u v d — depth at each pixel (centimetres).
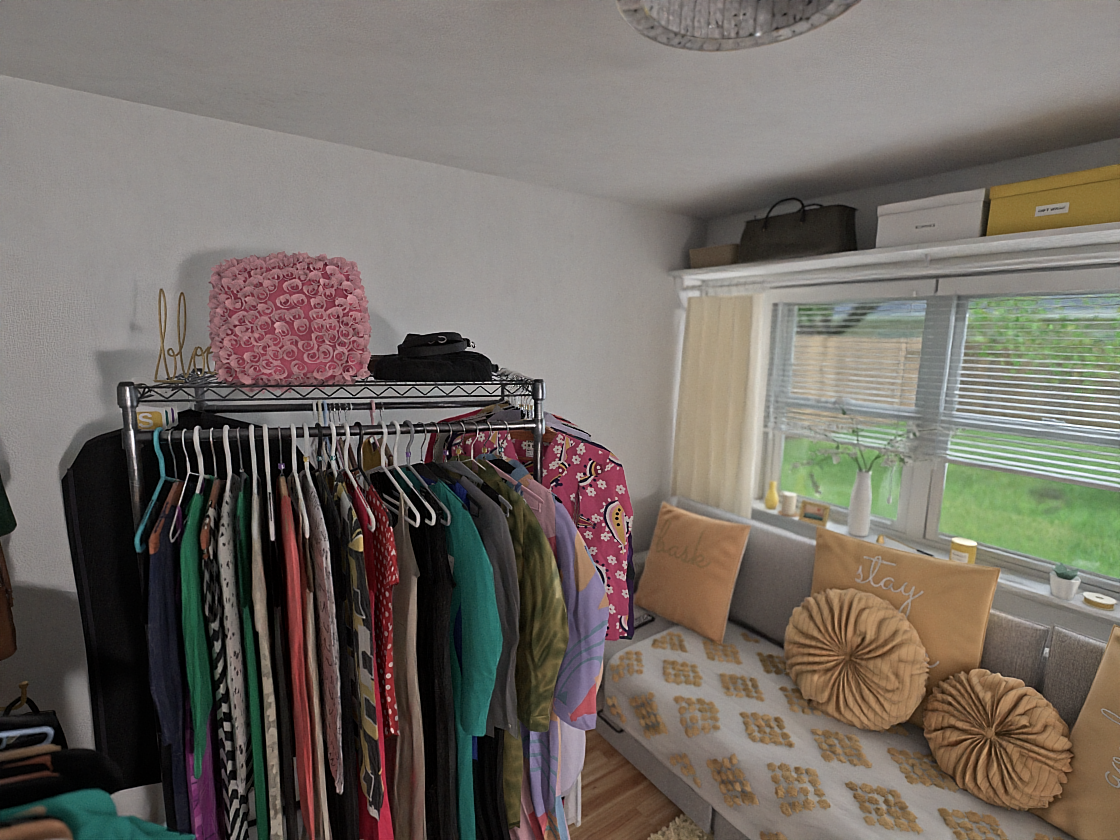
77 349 161.9
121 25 120.8
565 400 268.7
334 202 196.7
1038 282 192.2
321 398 128.5
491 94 152.4
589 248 264.6
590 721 132.8
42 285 155.8
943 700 176.3
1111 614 177.7
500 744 139.7
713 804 187.5
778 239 236.9
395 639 136.5
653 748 210.2
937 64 131.6
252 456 126.0
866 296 239.5
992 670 183.5
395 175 207.7
